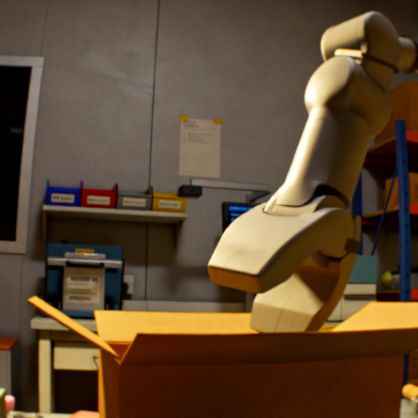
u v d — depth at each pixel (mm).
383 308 734
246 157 2864
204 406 501
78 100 2689
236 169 2842
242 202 2828
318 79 540
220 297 2740
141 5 2832
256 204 2631
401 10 3263
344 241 484
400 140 2509
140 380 488
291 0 3060
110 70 2747
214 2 2937
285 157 2917
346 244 486
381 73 537
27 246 2545
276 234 452
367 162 2996
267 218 484
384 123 534
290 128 2946
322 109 519
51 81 2667
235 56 2923
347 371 546
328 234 466
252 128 2892
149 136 2754
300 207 483
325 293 484
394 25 3227
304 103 2987
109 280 2395
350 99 505
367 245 2973
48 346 1909
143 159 2733
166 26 2850
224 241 479
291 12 3048
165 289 2680
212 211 2784
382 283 2788
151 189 2534
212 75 2877
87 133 2681
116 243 2651
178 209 2513
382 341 485
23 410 2439
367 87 515
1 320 2471
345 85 505
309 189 487
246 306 2622
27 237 2551
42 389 1883
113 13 2789
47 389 1887
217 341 425
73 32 2724
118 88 2746
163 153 2761
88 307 2251
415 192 2561
